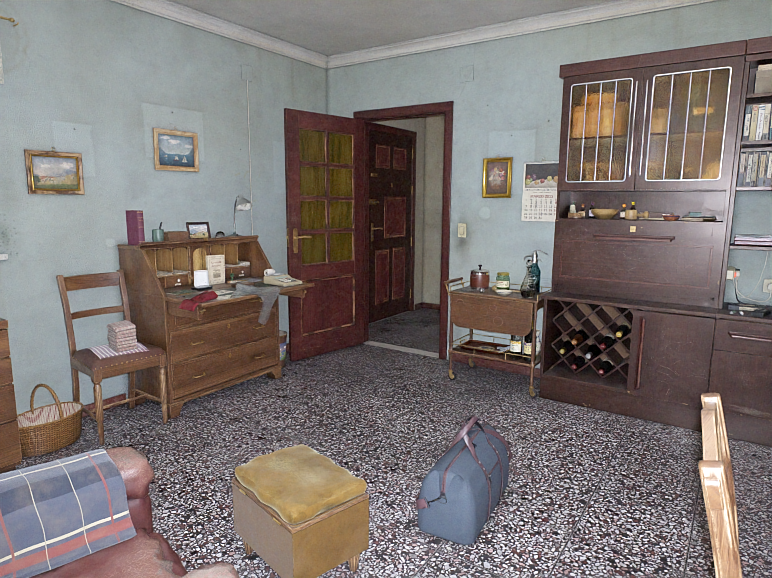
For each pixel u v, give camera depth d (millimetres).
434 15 3662
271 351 3925
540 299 3578
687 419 3144
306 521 1716
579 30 3587
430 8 3529
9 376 2479
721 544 817
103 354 2953
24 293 2953
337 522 1804
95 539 1388
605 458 2786
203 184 3852
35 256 2981
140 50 3368
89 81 3130
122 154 3336
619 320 3673
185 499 2385
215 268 3635
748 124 2926
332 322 4682
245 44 4042
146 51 3401
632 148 3203
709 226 3057
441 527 2102
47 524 1328
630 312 3564
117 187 3330
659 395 3182
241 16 3701
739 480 2572
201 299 3019
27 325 2981
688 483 2542
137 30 3339
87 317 3254
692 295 3151
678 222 3143
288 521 1694
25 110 2872
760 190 2950
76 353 3030
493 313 3693
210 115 3845
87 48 3104
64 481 1370
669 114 3096
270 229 4439
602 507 2339
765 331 2844
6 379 2470
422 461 2744
